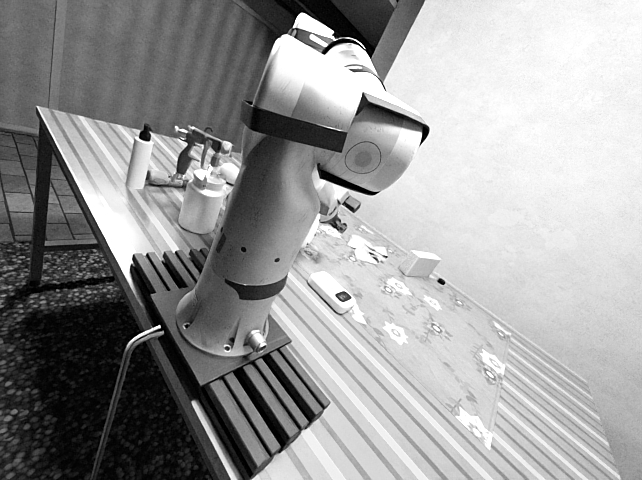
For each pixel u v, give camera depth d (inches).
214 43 115.98
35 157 85.38
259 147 12.84
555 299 49.12
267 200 13.34
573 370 47.96
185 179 40.67
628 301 43.74
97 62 95.81
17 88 87.14
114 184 31.16
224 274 15.26
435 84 60.19
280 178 12.87
